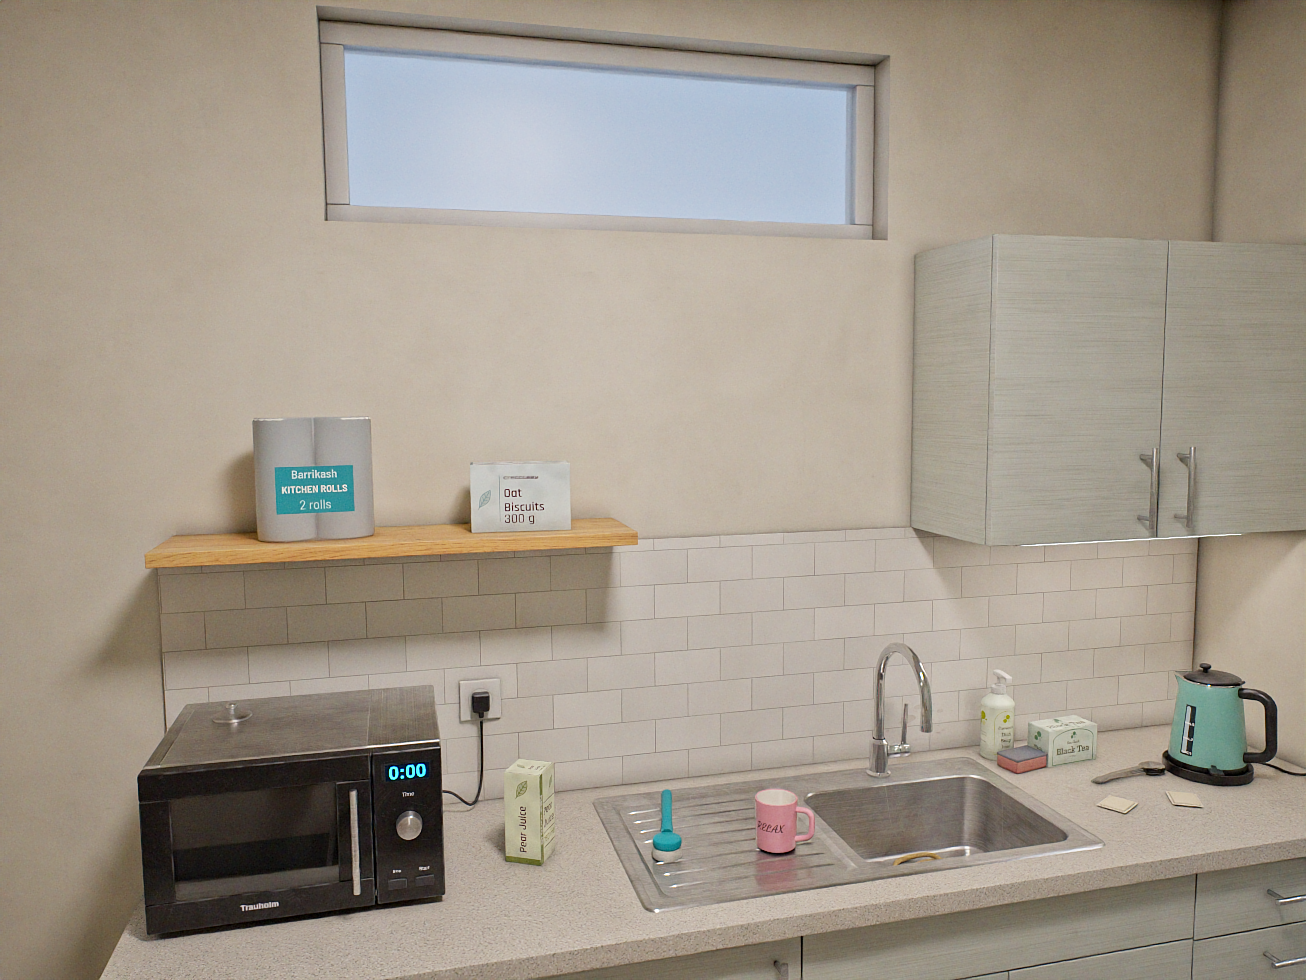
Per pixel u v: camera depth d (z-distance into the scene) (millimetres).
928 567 2311
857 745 2307
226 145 1856
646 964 1593
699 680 2191
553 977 1554
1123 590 2458
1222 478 2120
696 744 2203
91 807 1903
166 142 1830
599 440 2092
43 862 1890
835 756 2295
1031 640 2402
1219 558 2448
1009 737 2282
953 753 2339
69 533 1849
